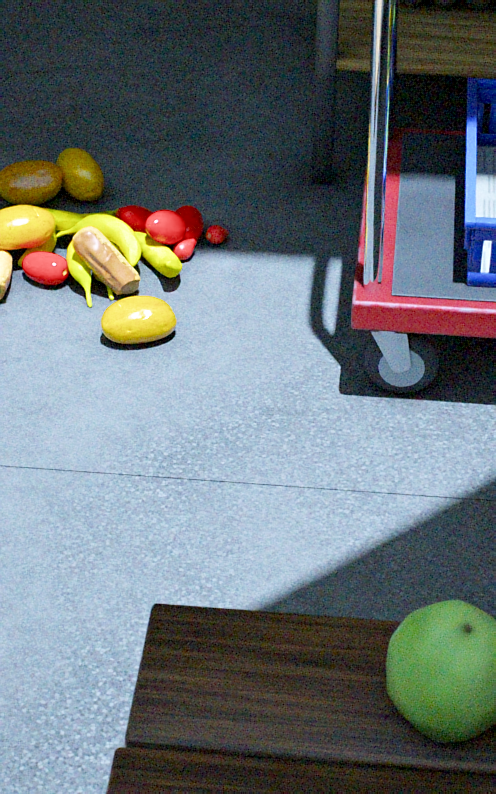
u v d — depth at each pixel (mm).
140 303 2697
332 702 1304
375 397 2626
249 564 2349
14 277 2856
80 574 2332
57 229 2904
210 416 2588
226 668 1329
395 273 2563
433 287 2537
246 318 2776
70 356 2696
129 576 2330
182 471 2493
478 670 1222
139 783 1245
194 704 1301
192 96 3317
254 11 3589
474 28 3046
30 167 2990
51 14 3570
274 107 3289
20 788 2058
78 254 2792
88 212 3006
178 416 2587
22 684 2182
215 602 2294
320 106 2999
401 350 2575
